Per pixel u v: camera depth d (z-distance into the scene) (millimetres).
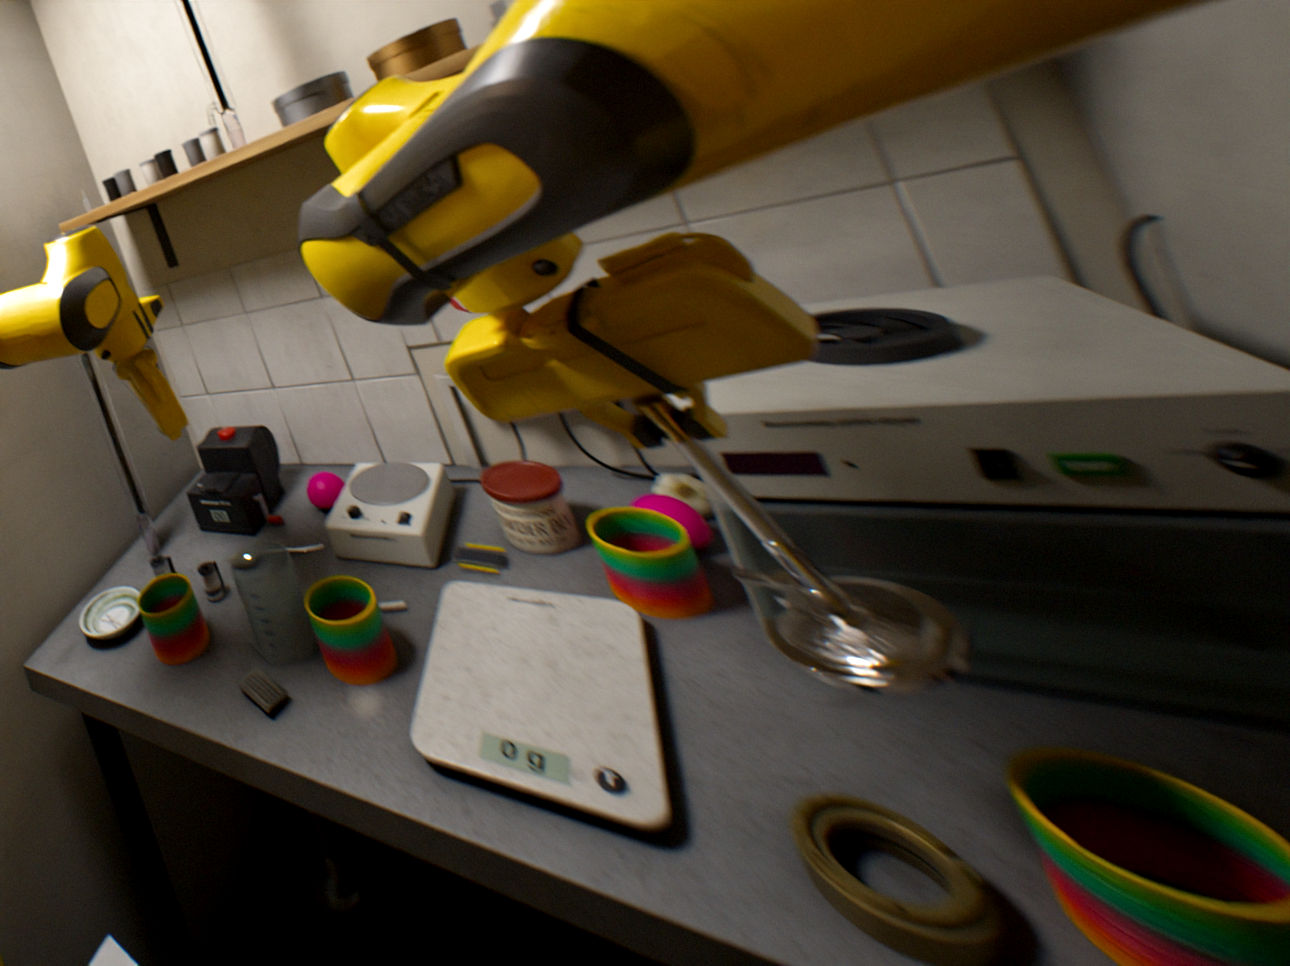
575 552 647
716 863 368
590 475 760
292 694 598
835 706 426
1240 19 362
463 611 602
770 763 407
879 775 381
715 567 568
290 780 525
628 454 753
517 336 425
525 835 417
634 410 741
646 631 531
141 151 1159
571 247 377
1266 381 332
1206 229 436
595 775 420
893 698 418
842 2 116
